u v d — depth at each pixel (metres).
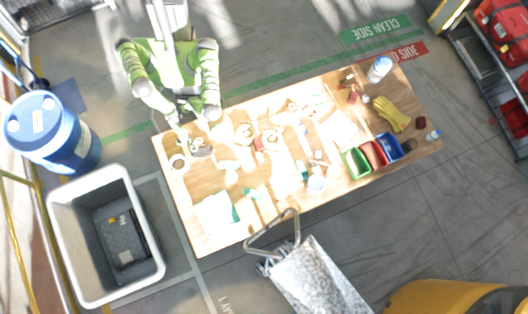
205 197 2.021
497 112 3.280
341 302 1.889
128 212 2.593
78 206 2.409
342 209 2.960
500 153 3.261
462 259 2.941
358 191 3.015
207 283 2.704
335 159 2.156
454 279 2.887
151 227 2.479
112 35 3.197
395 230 2.955
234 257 2.777
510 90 3.375
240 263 2.769
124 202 2.663
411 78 3.374
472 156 3.217
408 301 2.495
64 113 2.204
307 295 1.883
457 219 3.034
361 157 2.118
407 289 2.702
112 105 3.012
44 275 3.611
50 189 2.768
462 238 2.992
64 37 3.150
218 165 2.057
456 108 3.339
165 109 1.867
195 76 1.995
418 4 3.655
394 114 2.229
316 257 1.942
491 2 2.813
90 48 3.141
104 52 3.142
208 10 3.362
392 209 3.001
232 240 1.972
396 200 3.026
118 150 2.912
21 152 2.095
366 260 2.866
